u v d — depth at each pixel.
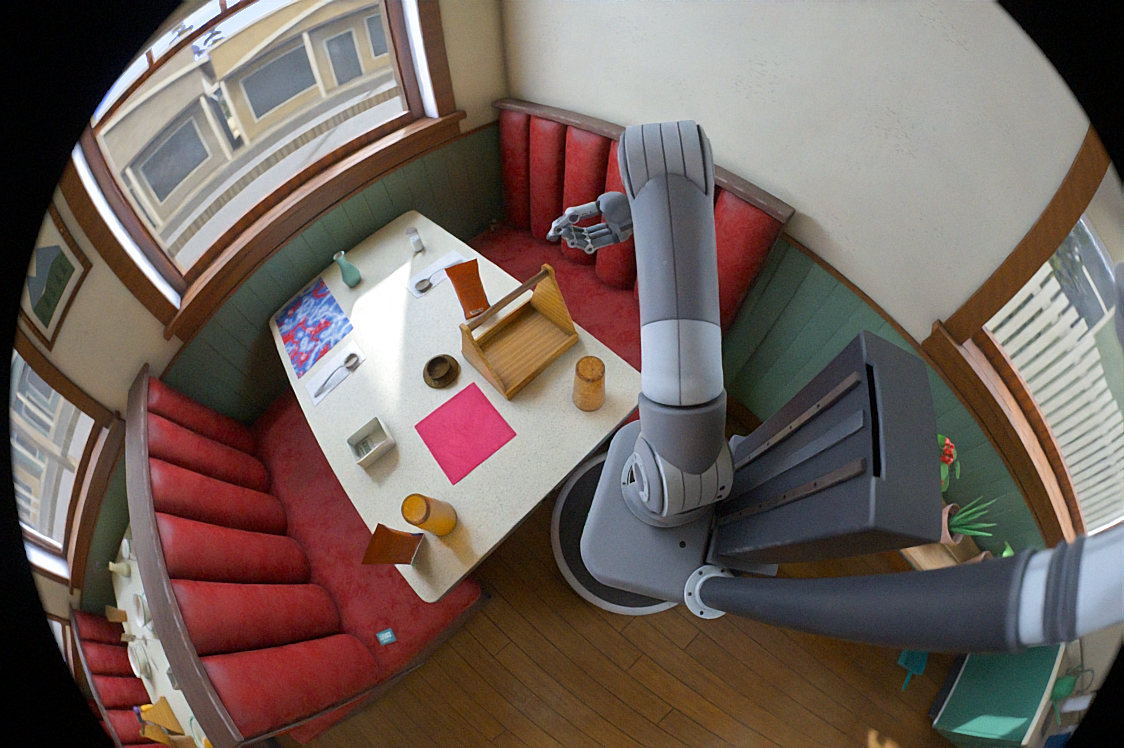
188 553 0.403
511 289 0.931
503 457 0.738
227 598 0.440
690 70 0.605
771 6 0.324
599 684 1.131
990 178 0.261
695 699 1.096
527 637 1.206
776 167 0.686
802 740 0.954
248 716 0.261
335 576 0.850
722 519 0.517
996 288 0.392
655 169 0.301
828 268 0.776
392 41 0.598
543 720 1.054
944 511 0.711
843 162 0.542
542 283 0.761
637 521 0.546
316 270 0.997
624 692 1.117
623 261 1.195
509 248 1.410
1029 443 0.452
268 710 0.318
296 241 0.851
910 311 0.655
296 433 1.037
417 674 1.099
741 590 0.354
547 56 0.793
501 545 1.356
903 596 0.132
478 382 0.810
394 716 0.994
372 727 0.949
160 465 0.440
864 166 0.508
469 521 0.680
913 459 0.216
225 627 0.380
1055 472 0.409
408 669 0.993
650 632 1.225
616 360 0.843
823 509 0.270
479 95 0.958
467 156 1.158
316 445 1.023
